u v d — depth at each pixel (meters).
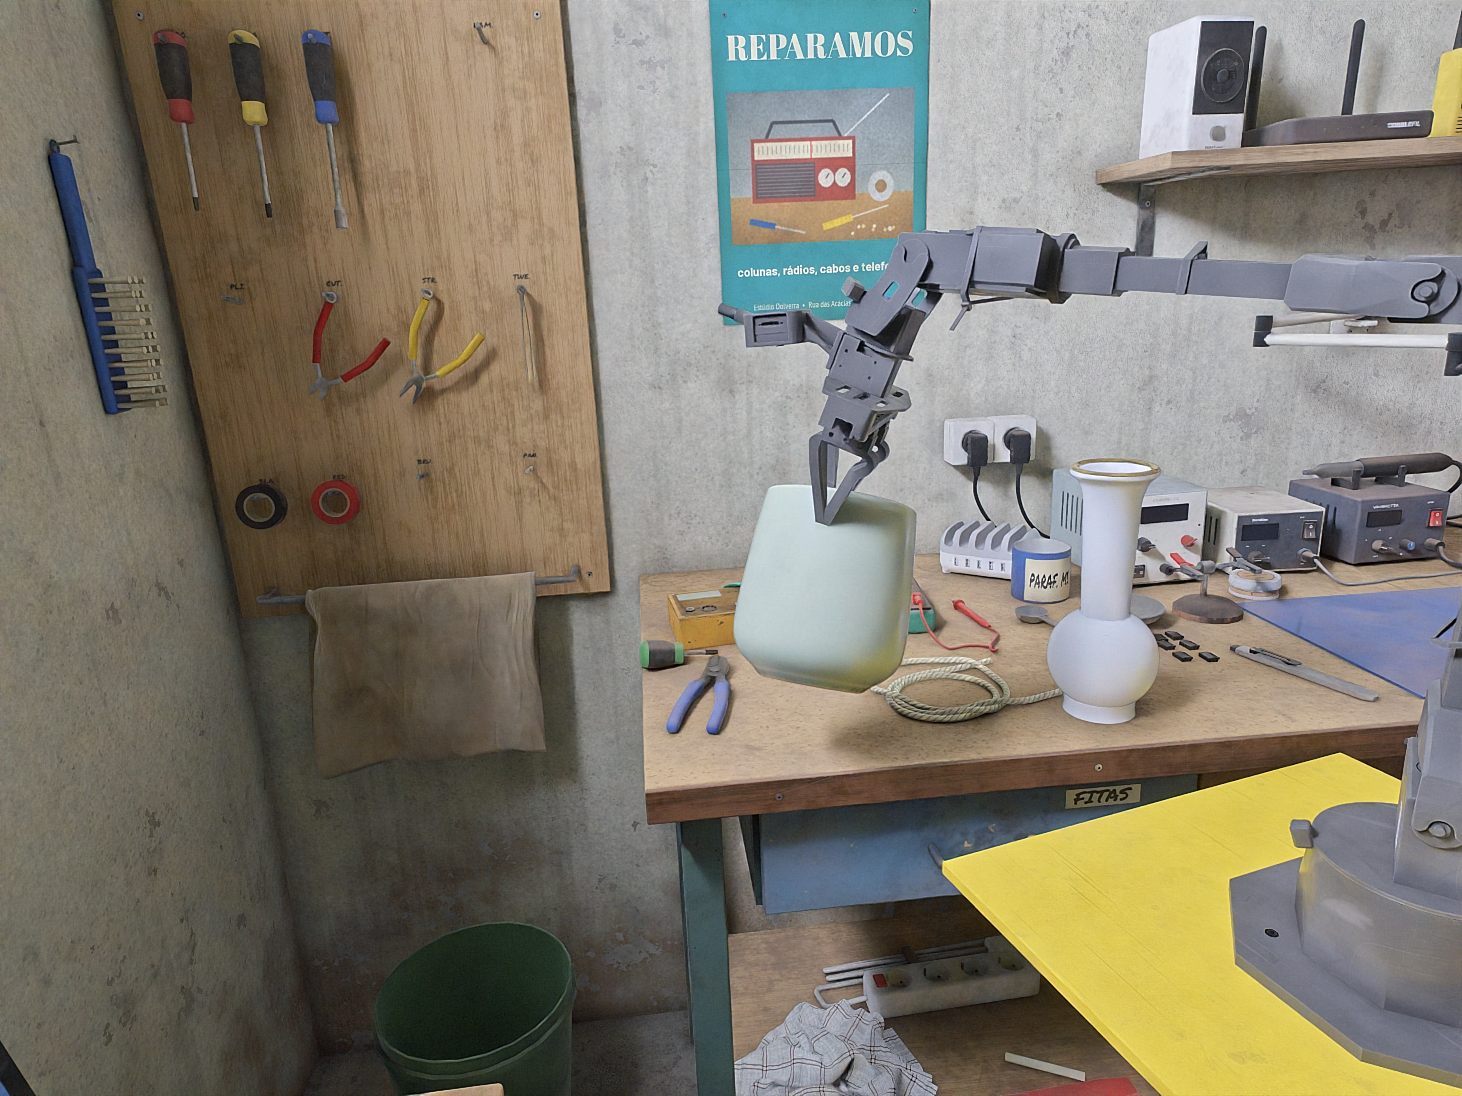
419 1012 1.434
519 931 1.477
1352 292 0.514
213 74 1.211
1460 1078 0.538
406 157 1.258
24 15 1.035
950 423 1.424
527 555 1.420
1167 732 0.904
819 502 0.745
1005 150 1.355
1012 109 1.341
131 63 1.199
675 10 1.262
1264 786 0.841
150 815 1.153
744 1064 1.287
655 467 1.423
